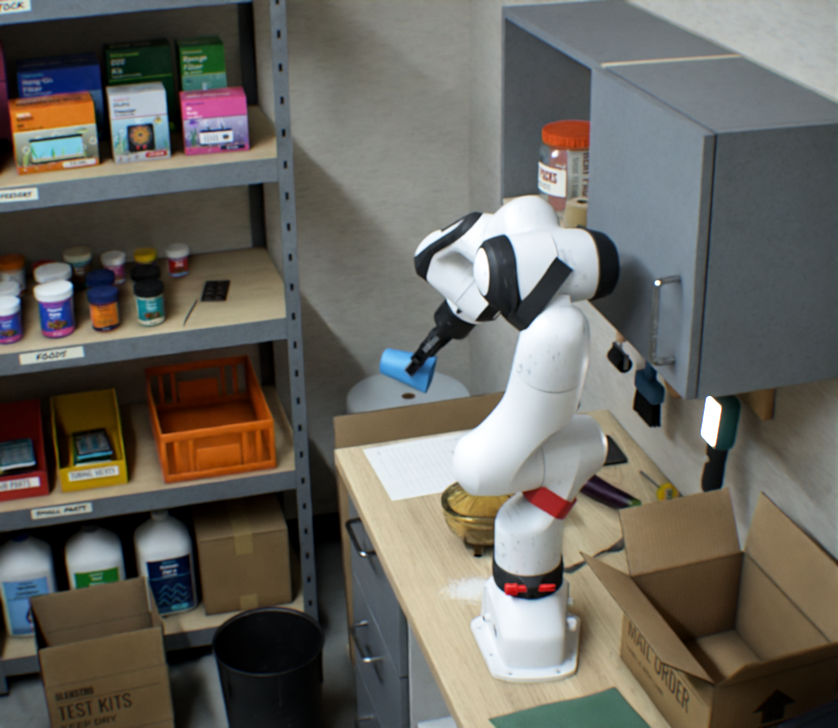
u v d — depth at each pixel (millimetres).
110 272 3379
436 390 3822
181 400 3819
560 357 1992
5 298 3246
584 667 2239
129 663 3221
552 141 2603
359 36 3625
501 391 3833
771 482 2353
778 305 1971
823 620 2029
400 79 3704
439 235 2363
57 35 3415
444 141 3810
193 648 3763
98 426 3710
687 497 2234
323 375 4006
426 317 4018
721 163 1851
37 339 3259
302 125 3684
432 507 2701
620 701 2152
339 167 3761
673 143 1923
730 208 1884
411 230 3893
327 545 4222
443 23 3671
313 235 3821
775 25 2136
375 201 3829
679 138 1902
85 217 3628
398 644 2648
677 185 1929
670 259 1985
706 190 1864
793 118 1894
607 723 2107
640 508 2211
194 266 3661
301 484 3546
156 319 3309
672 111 1937
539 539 2209
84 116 3101
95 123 3117
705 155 1841
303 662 3405
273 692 3167
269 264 3662
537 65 2669
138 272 3375
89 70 3264
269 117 3651
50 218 3603
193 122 3177
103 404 3688
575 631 2312
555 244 2003
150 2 2956
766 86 2055
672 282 1956
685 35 2376
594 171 2224
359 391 3826
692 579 2234
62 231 3626
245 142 3222
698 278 1918
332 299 3916
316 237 3826
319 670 3249
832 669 1996
